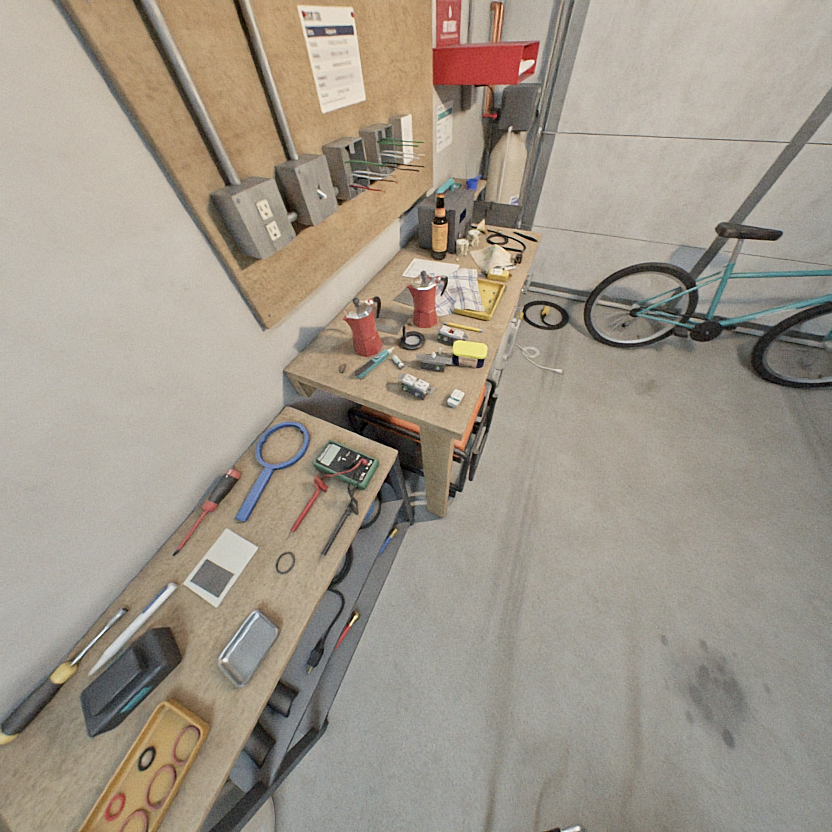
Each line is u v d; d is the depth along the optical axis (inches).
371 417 45.69
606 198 72.85
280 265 26.83
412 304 38.63
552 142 69.20
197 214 19.68
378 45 29.72
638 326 86.32
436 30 39.30
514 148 65.03
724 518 52.72
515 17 58.80
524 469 59.98
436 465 35.07
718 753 36.04
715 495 55.29
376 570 46.40
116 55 14.31
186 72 16.23
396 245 47.09
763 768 35.19
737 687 39.47
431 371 31.00
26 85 12.74
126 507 21.65
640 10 51.42
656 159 64.27
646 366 76.34
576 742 37.02
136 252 17.81
